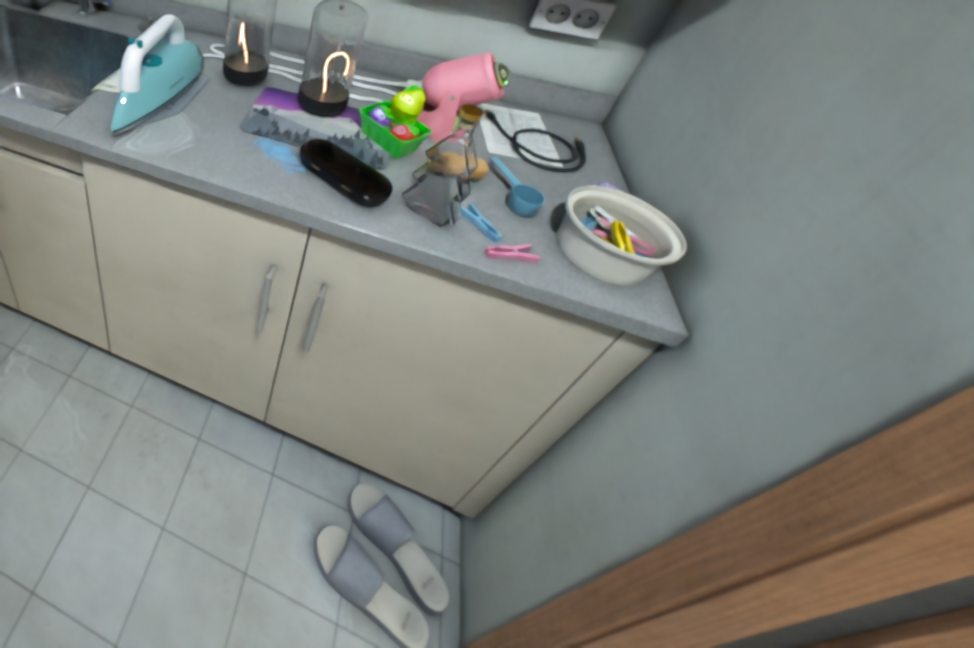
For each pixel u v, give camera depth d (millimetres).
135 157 835
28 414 1287
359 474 1216
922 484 352
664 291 666
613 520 660
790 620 463
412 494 1187
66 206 1032
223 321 1037
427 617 1013
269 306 947
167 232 946
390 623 981
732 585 475
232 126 923
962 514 338
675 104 780
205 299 1019
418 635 969
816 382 453
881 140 456
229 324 1034
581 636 644
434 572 1047
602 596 625
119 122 866
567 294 654
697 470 553
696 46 769
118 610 998
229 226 867
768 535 446
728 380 546
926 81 433
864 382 415
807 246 498
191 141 879
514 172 856
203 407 1324
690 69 768
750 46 654
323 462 1233
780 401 481
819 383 450
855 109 489
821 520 408
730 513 488
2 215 1157
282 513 1143
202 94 1008
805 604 444
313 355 978
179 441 1254
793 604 450
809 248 496
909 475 360
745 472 496
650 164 802
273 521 1130
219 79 1061
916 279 399
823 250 481
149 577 1041
